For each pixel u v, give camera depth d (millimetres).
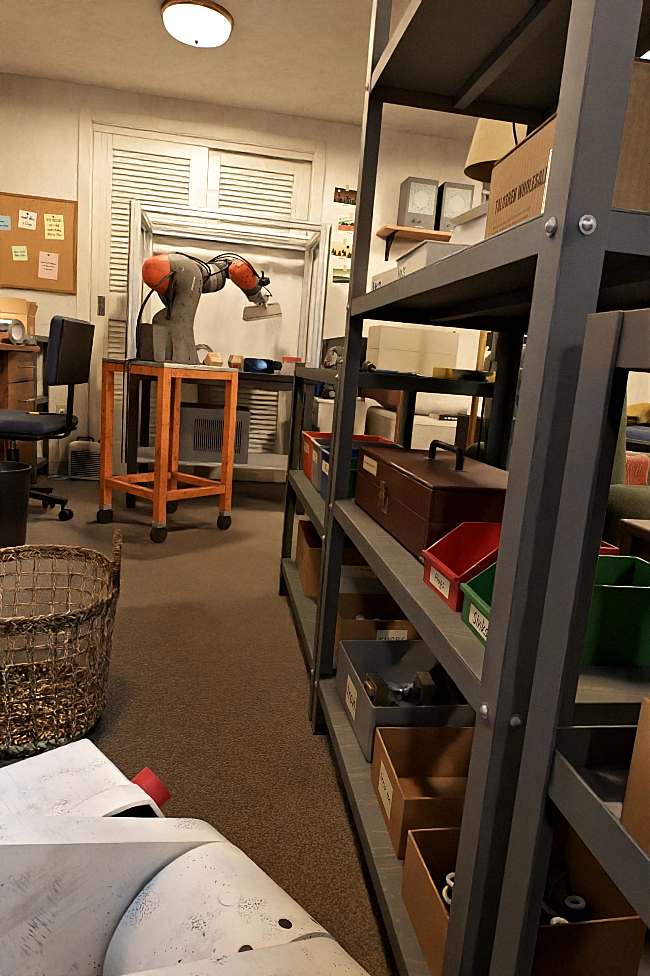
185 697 1451
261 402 4029
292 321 3713
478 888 545
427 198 3704
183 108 3586
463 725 1081
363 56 2920
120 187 3646
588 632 594
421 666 1336
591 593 454
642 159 520
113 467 3919
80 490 3469
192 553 2520
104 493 2799
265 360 3224
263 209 3815
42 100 3472
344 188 3797
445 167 3866
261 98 3477
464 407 3393
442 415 3183
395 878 824
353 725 1152
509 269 723
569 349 468
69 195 3579
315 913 905
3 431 2560
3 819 422
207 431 3261
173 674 1551
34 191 3548
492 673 525
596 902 767
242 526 2996
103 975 461
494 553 704
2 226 3545
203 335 3648
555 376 470
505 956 483
